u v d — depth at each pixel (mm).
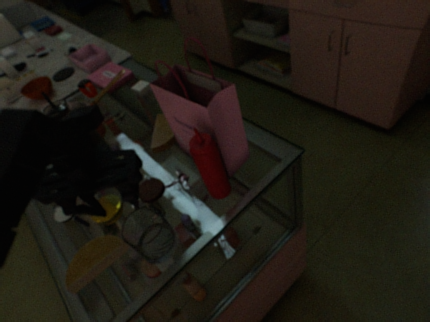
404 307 1218
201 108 539
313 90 1943
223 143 613
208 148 537
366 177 1631
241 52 2418
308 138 1911
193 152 546
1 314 1632
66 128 326
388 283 1279
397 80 1465
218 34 2329
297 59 1871
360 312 1235
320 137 1893
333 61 1675
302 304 1303
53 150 332
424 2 1205
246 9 2236
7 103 1210
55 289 1641
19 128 286
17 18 1771
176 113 639
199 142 538
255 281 937
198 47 2688
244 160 703
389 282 1281
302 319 1266
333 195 1608
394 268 1311
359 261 1361
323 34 1609
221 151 618
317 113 2037
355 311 1241
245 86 2435
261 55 2498
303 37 1724
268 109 2184
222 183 618
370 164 1678
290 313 1291
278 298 1252
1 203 277
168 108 651
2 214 276
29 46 1581
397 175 1595
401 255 1338
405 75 1422
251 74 2375
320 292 1317
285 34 2029
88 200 461
